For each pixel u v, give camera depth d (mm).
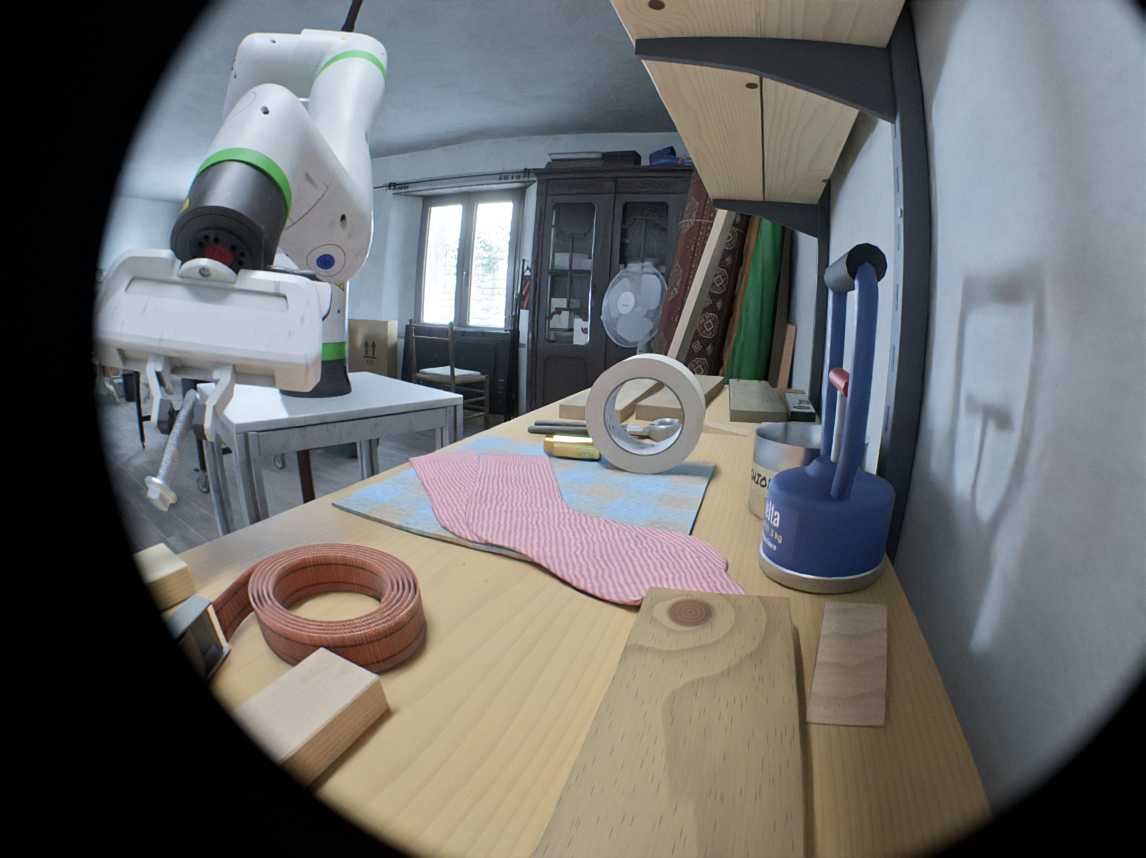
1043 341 200
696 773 125
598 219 3684
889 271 536
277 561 203
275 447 585
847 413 274
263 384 263
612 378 524
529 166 4218
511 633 234
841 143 679
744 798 112
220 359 227
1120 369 135
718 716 157
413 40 2261
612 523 382
